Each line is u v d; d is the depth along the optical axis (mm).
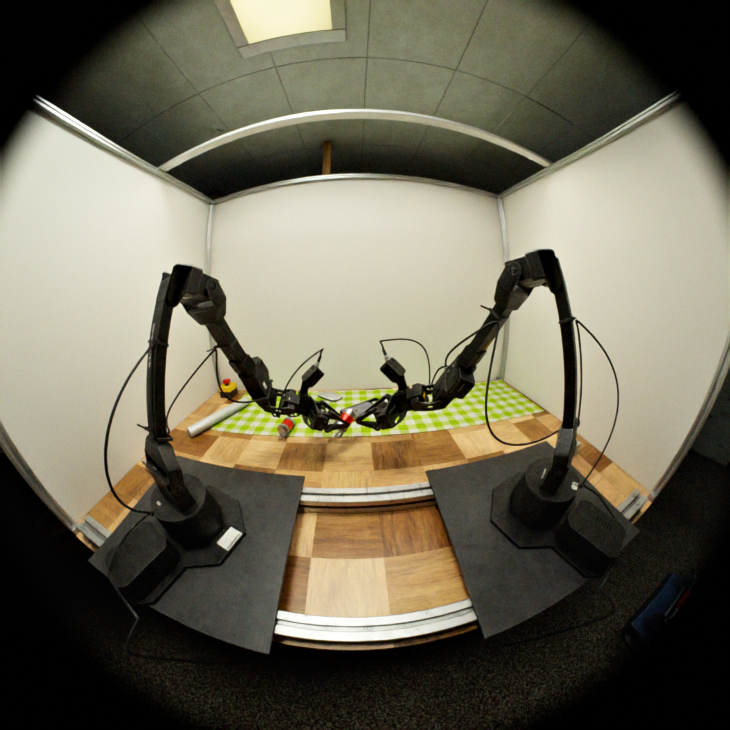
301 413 532
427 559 260
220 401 882
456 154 806
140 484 316
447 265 897
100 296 281
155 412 211
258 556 225
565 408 224
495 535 240
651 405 195
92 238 204
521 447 513
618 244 253
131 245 361
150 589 84
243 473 421
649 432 188
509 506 285
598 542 102
